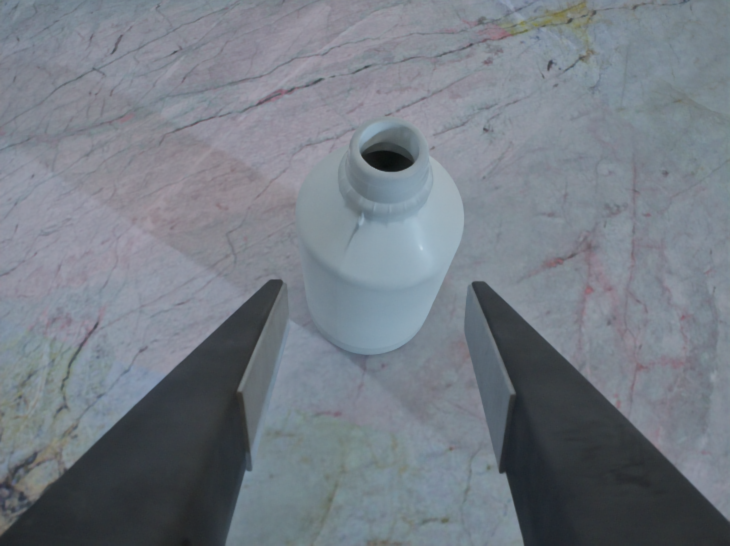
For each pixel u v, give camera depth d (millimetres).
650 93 352
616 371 278
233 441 100
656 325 289
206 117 322
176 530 71
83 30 346
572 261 300
